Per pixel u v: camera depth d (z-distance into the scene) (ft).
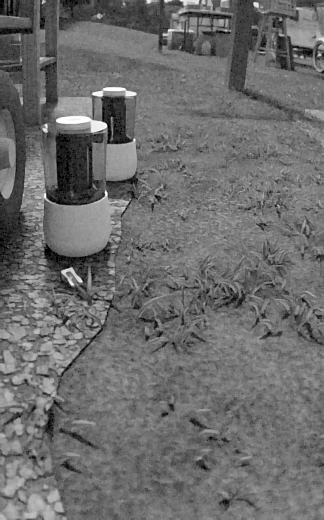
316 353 1.395
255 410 1.180
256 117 5.084
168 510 0.895
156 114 4.861
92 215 1.804
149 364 1.345
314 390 1.243
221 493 0.922
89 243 1.850
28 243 1.992
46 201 1.811
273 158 3.458
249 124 4.650
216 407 1.192
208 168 3.105
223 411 1.178
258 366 1.343
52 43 5.114
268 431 1.109
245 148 3.680
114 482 0.964
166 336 1.468
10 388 1.207
